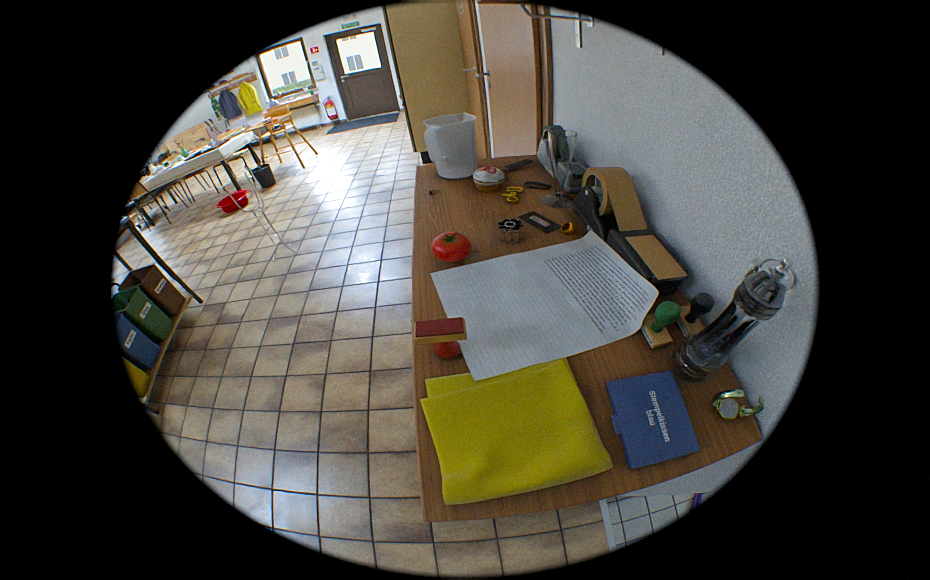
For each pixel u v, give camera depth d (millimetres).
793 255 211
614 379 330
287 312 1580
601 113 523
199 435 1035
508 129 1215
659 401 289
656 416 277
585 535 710
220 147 2420
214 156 2441
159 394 1192
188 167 2450
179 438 1008
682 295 408
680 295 408
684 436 253
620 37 340
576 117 639
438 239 476
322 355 1359
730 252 310
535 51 642
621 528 703
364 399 1185
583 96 565
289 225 2287
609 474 250
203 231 2507
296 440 1050
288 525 765
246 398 1198
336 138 4190
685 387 306
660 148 392
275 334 1471
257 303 1656
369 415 1133
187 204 3267
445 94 2301
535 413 307
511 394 326
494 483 248
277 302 1645
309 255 1943
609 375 335
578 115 625
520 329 395
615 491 235
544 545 704
